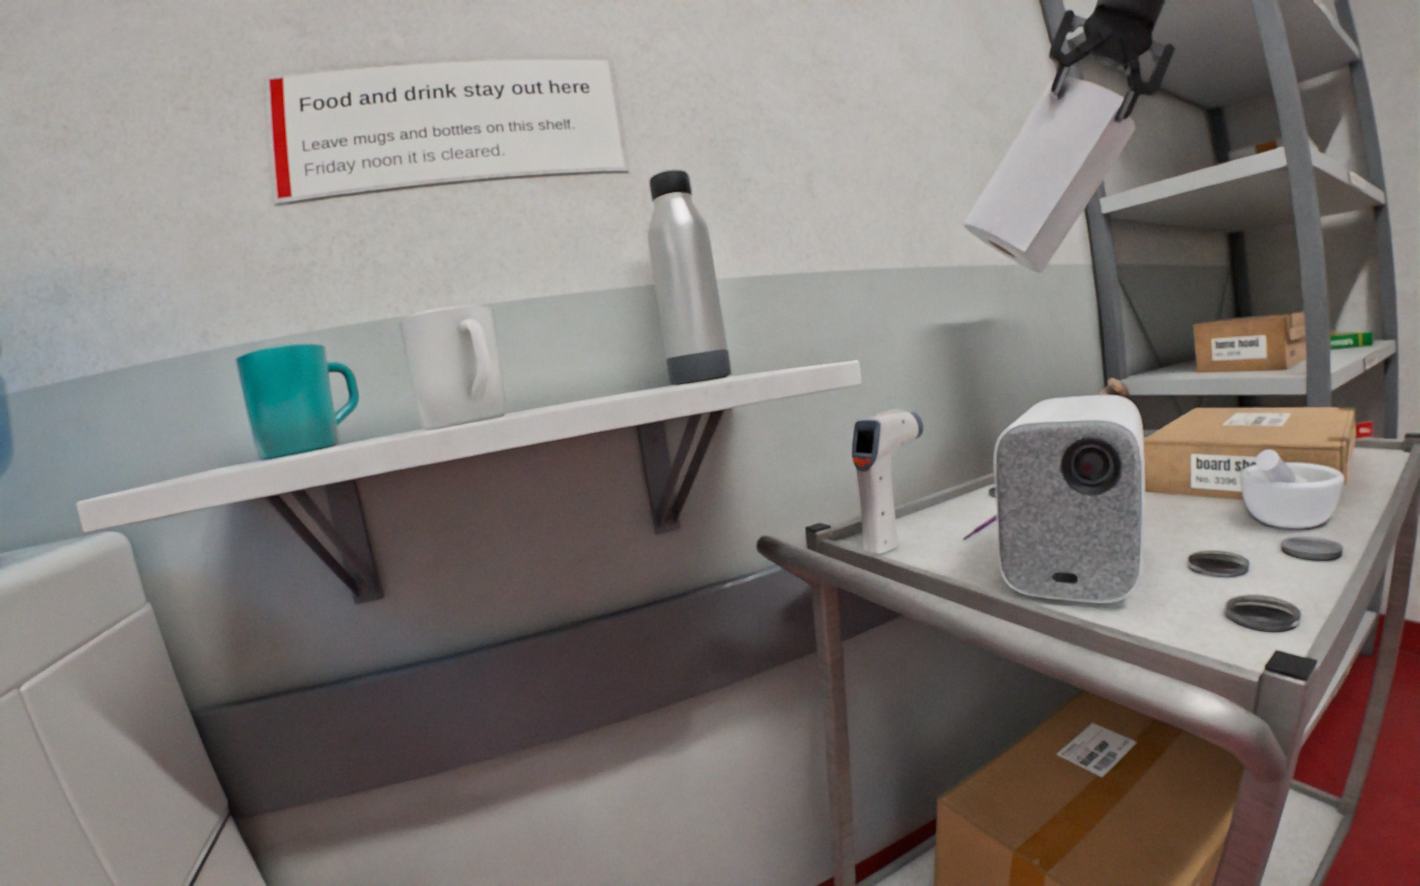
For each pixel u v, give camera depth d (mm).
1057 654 284
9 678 273
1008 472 416
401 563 602
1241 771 542
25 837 243
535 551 655
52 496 458
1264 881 542
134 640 431
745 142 714
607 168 650
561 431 399
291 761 548
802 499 779
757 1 707
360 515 579
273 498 396
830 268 772
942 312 853
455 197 595
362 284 568
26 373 440
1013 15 899
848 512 809
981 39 867
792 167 742
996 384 908
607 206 657
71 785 300
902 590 411
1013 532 421
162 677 460
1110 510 365
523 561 651
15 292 429
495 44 593
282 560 555
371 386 580
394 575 600
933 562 550
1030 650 300
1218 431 571
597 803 703
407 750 596
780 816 813
